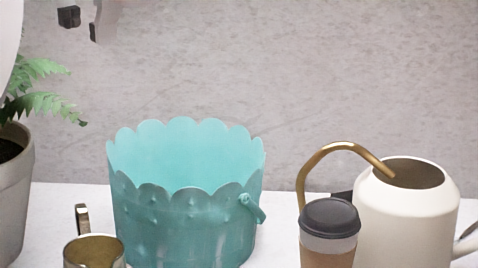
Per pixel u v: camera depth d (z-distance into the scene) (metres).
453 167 1.120
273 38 1.056
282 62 1.069
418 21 1.038
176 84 1.089
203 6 1.043
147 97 1.099
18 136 0.974
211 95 1.093
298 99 1.090
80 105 1.108
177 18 1.051
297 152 1.122
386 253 0.887
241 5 1.040
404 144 1.109
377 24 1.042
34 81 1.097
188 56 1.072
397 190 0.870
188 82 1.087
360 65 1.066
